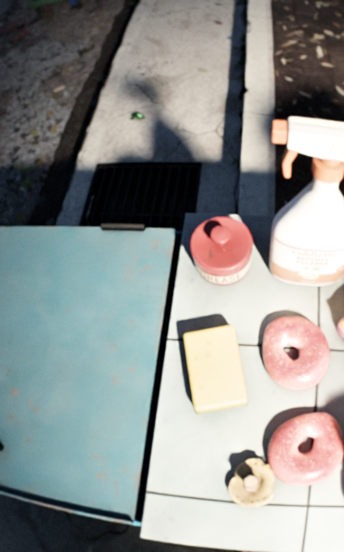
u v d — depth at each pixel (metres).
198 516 0.493
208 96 1.619
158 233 0.680
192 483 0.511
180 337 0.592
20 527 1.234
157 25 1.902
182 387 0.564
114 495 0.528
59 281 0.668
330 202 0.445
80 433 0.568
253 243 0.636
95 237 0.693
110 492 0.531
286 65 1.386
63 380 0.602
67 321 0.639
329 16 1.516
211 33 1.817
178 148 1.520
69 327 0.634
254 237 0.640
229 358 0.541
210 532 0.483
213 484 0.508
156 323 0.620
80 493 0.534
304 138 0.372
